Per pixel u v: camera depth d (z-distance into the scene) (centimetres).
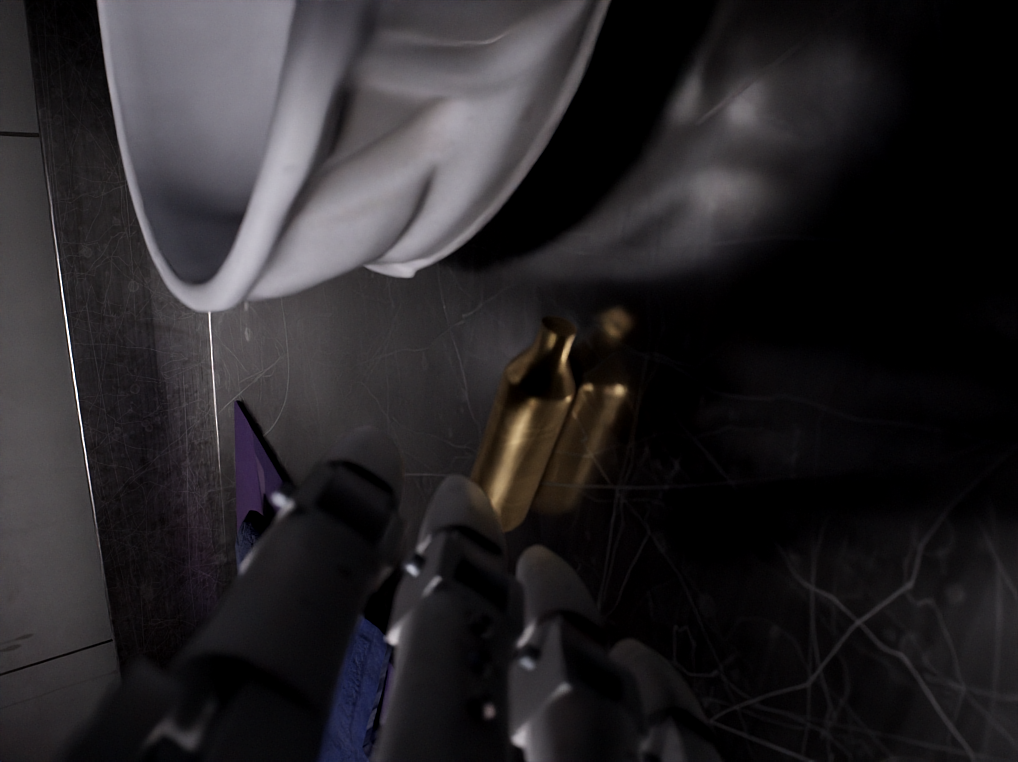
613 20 13.4
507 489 16.4
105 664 53.8
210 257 19.2
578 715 7.7
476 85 10.8
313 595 6.2
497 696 6.8
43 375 44.6
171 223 21.1
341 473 8.9
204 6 24.2
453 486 11.7
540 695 8.3
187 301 16.5
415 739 5.8
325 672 5.5
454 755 5.6
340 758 31.0
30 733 51.7
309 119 9.3
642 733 8.2
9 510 45.9
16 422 44.5
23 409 44.5
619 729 7.8
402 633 7.9
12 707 50.2
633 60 13.1
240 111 23.6
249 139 23.1
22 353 43.4
